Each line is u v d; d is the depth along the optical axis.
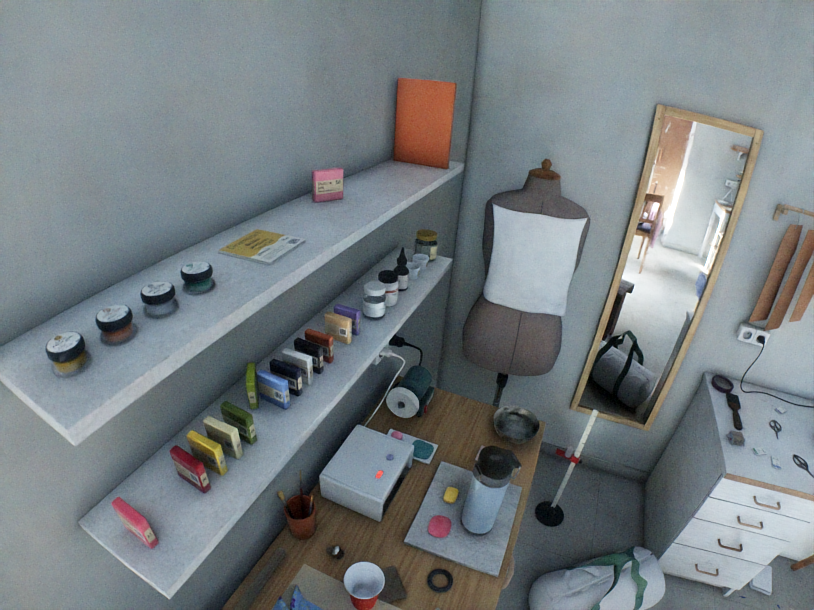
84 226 0.417
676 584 1.535
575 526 1.834
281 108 0.668
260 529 0.928
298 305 0.871
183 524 0.492
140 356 0.363
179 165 0.518
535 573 1.633
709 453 1.398
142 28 0.406
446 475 1.134
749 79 1.194
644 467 2.020
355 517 1.019
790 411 1.454
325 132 0.801
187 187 0.540
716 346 1.630
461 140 1.634
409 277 1.108
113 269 0.465
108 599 0.526
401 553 0.941
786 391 1.554
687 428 1.704
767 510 1.204
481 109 1.643
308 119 0.741
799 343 1.458
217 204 0.599
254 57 0.579
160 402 0.580
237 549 0.851
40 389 0.310
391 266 1.170
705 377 1.662
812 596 1.436
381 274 0.971
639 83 1.368
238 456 0.590
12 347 0.351
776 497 1.172
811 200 1.250
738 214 1.379
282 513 1.014
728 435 1.334
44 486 0.416
